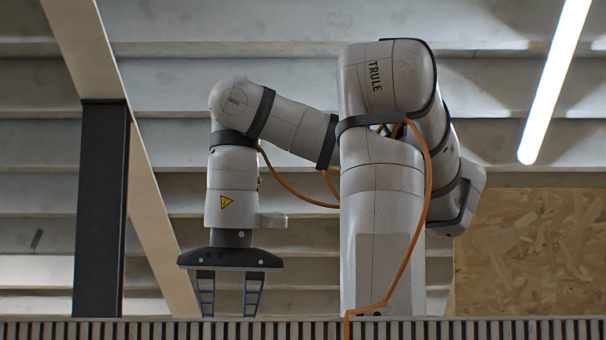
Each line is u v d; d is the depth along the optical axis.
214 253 2.112
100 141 5.226
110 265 5.080
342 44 4.841
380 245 1.632
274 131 2.095
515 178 6.520
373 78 1.698
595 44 4.821
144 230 6.688
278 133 2.096
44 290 8.230
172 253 7.022
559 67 4.830
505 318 1.541
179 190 6.533
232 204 2.093
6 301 8.213
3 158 5.968
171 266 7.229
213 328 1.555
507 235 3.046
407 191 1.660
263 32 4.832
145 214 6.472
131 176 6.012
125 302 8.199
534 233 3.047
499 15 4.835
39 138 5.993
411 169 1.672
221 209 2.094
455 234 2.108
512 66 5.415
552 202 3.067
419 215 1.665
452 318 1.543
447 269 7.614
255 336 1.547
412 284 1.617
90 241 5.109
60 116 5.443
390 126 1.875
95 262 5.084
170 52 5.405
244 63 5.439
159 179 6.551
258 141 2.140
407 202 1.656
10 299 8.216
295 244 7.058
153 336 1.552
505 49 5.359
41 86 5.426
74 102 5.403
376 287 1.617
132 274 7.638
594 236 3.042
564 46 4.679
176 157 5.955
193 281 7.620
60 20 4.649
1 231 7.107
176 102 5.395
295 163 5.937
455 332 1.539
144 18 4.857
